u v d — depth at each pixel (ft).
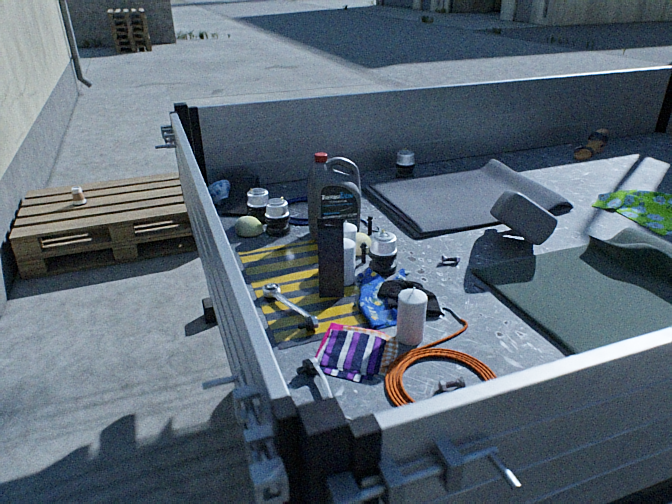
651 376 2.481
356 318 4.571
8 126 11.905
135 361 8.072
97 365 7.996
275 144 7.242
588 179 7.575
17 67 13.869
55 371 7.882
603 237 5.930
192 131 6.763
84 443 6.669
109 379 7.718
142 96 25.470
